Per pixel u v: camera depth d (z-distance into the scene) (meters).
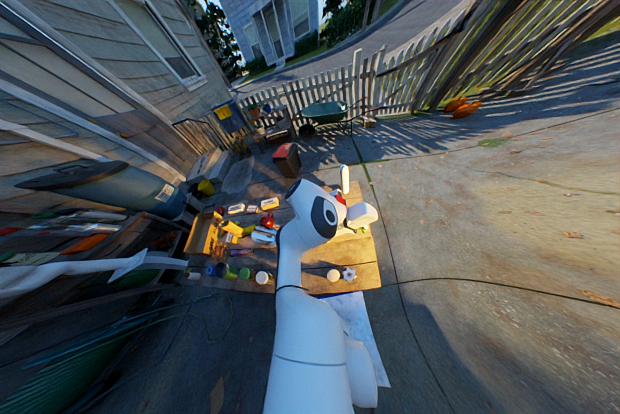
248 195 2.422
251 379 1.139
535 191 1.404
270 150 2.988
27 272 1.078
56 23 2.026
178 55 3.207
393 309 1.141
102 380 1.429
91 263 1.209
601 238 1.194
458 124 2.144
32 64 1.855
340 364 0.153
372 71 2.088
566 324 1.011
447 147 1.942
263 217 1.024
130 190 1.556
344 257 0.803
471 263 1.176
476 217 1.356
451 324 1.026
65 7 2.140
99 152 1.830
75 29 2.105
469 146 1.856
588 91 1.896
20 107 1.650
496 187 1.481
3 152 1.566
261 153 3.020
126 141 1.995
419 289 1.164
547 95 2.009
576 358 0.963
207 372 1.252
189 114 2.956
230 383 1.170
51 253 1.437
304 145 2.775
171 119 2.574
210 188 2.674
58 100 1.815
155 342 1.522
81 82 2.001
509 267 1.139
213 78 3.885
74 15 2.159
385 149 2.228
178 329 1.497
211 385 1.205
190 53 3.370
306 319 0.175
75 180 1.385
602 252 1.157
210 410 1.148
